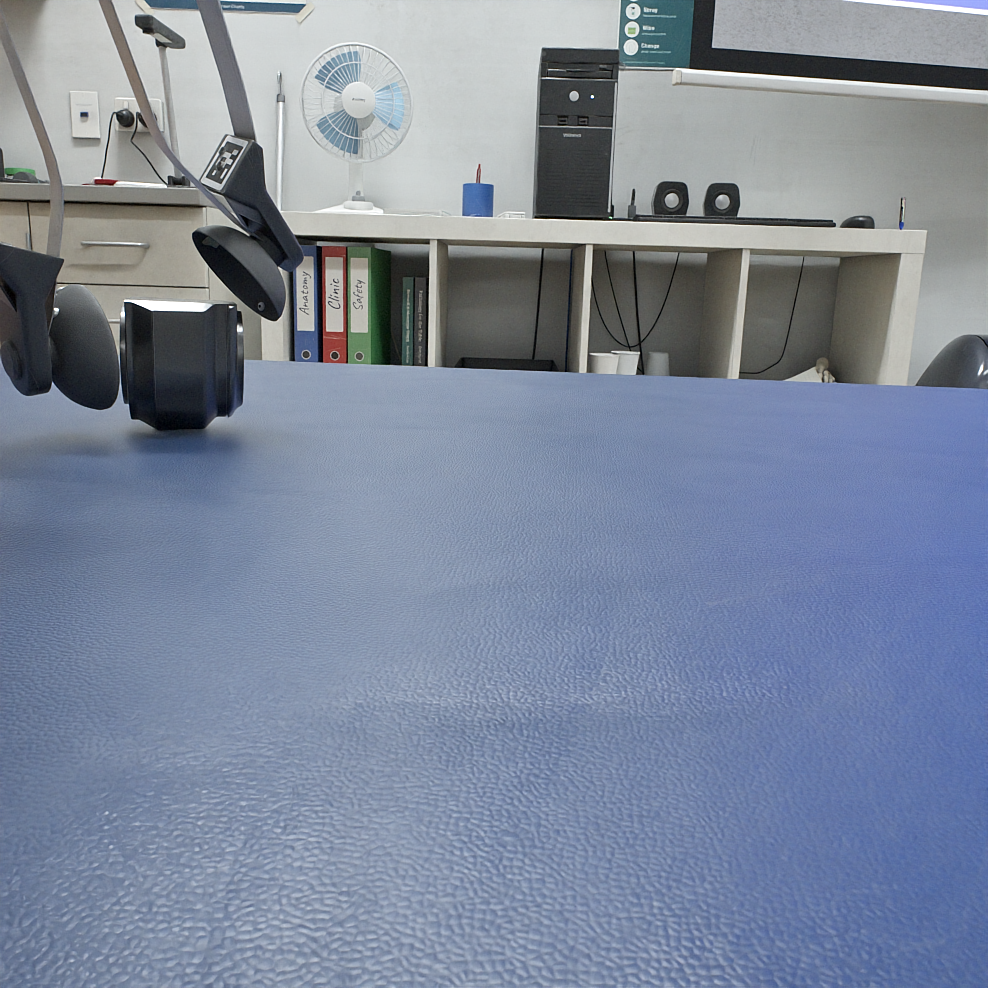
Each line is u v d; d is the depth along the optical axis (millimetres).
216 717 117
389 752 110
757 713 123
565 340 2491
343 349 2160
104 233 1960
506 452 300
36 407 355
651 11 2302
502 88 2352
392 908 83
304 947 78
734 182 2390
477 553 189
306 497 230
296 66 2351
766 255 2429
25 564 171
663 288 2455
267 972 75
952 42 1946
